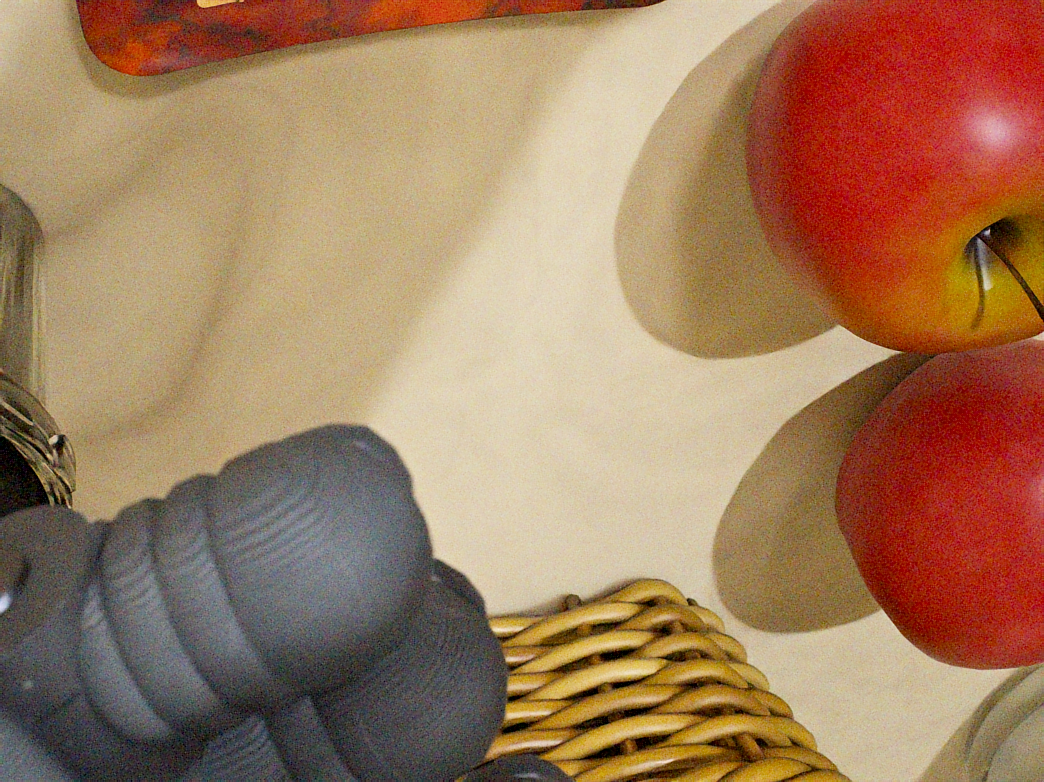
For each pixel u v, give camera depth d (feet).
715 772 0.935
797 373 1.064
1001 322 0.830
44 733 0.289
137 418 0.970
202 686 0.290
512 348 1.001
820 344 1.054
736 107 0.932
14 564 0.298
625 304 0.999
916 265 0.792
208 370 0.961
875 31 0.788
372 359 0.982
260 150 0.882
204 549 0.288
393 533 0.291
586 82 0.901
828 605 1.209
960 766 1.375
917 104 0.765
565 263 0.971
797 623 1.213
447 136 0.902
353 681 0.330
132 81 0.840
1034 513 0.926
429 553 0.300
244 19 0.816
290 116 0.873
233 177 0.888
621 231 0.966
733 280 1.007
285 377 0.976
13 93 0.829
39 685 0.285
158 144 0.866
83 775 0.297
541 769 0.375
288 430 1.000
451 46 0.870
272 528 0.285
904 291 0.803
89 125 0.850
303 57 0.854
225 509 0.289
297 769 0.332
